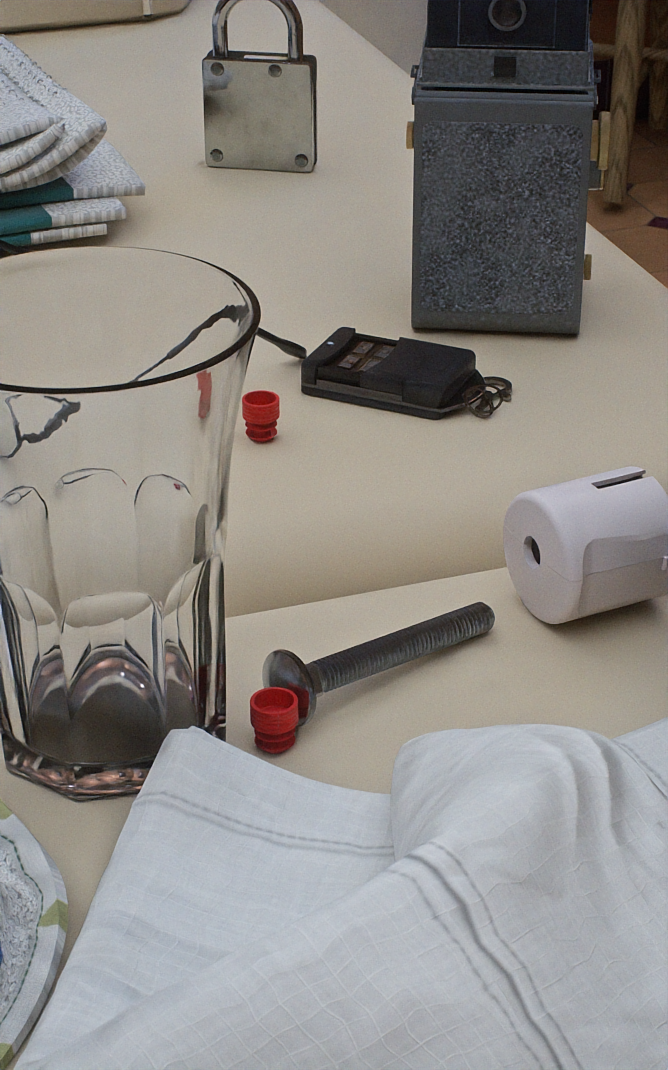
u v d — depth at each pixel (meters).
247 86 0.928
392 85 1.055
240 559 0.664
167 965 0.474
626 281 0.837
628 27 2.757
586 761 0.478
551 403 0.741
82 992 0.459
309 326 0.799
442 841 0.429
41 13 1.129
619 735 0.566
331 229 0.885
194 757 0.527
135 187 0.879
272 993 0.404
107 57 1.096
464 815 0.439
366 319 0.805
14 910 0.491
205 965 0.478
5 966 0.475
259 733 0.558
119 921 0.481
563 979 0.428
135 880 0.494
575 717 0.574
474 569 0.685
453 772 0.489
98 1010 0.455
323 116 1.012
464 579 0.643
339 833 0.523
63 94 0.884
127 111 1.020
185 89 1.049
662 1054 0.439
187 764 0.526
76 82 1.060
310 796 0.533
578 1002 0.428
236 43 1.117
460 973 0.410
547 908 0.438
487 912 0.422
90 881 0.514
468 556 0.684
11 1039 0.460
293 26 0.914
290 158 0.942
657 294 0.828
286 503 0.681
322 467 0.700
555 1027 0.417
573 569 0.591
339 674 0.572
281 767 0.554
